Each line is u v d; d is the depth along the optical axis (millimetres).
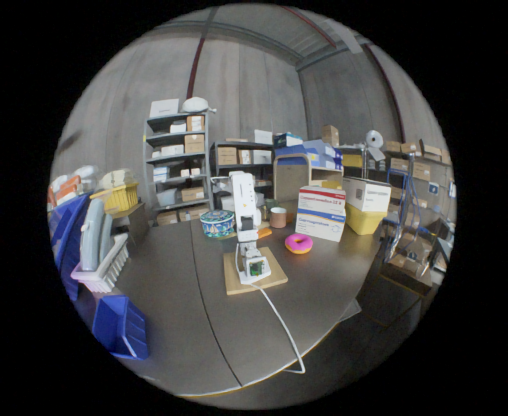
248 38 1168
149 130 1444
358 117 1691
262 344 121
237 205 305
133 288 184
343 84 1507
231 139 1901
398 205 1169
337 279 243
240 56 1555
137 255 327
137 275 236
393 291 546
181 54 910
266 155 2173
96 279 87
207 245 451
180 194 2115
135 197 483
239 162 1948
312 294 220
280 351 102
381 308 473
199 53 1043
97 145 809
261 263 243
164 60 803
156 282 237
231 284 260
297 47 1378
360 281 205
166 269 298
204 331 140
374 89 866
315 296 212
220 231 497
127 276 214
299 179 1295
